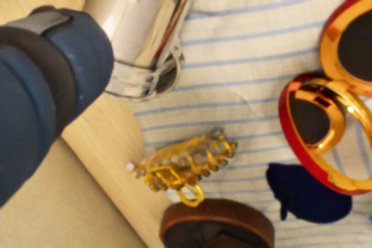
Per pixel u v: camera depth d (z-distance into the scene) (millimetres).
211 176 380
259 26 257
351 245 433
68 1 266
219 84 297
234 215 393
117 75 193
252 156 350
